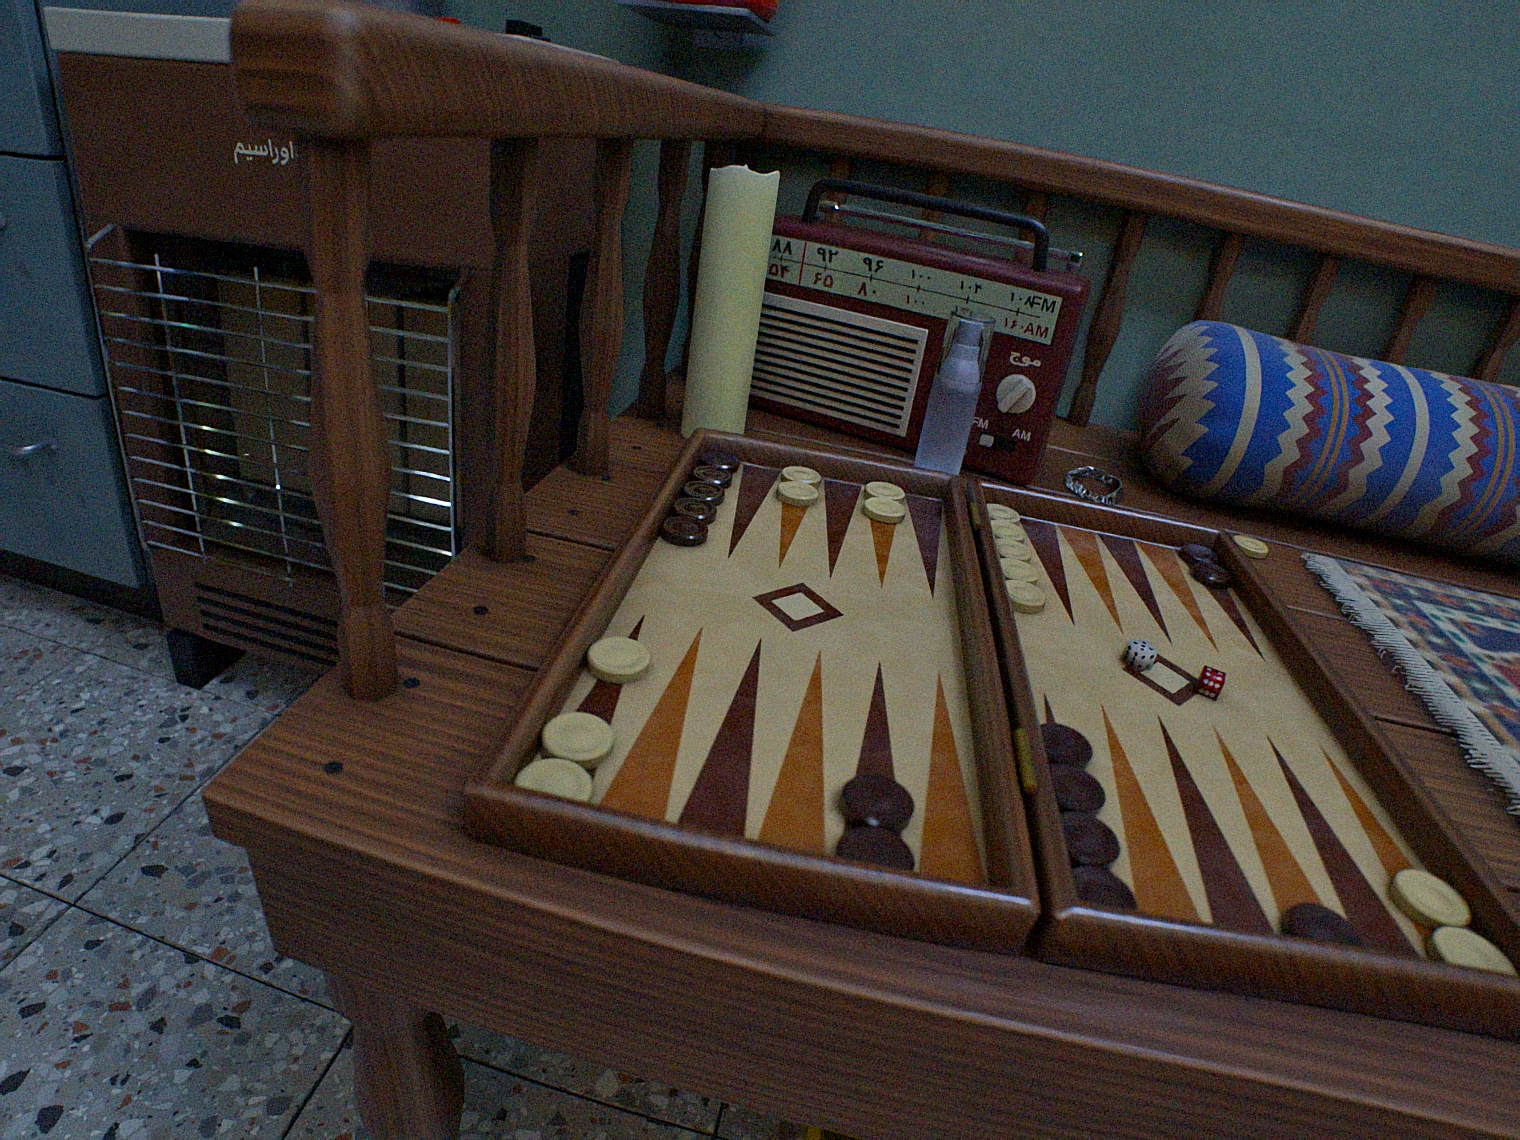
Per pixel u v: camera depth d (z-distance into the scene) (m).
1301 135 0.737
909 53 0.785
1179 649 0.469
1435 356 0.791
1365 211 0.751
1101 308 0.817
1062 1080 0.262
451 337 0.653
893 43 0.784
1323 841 0.337
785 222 0.690
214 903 0.708
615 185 0.501
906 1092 0.302
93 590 1.058
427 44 0.255
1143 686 0.430
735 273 0.607
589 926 0.275
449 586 0.444
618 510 0.548
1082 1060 0.255
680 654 0.405
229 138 0.649
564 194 0.710
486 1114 0.589
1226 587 0.548
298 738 0.327
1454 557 0.694
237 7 0.225
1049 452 0.777
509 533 0.465
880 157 0.789
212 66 0.625
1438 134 0.709
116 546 0.911
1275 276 0.797
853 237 0.668
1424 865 0.329
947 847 0.314
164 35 0.620
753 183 0.577
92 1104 0.543
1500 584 0.651
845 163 0.808
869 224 0.868
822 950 0.274
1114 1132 0.289
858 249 0.667
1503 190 0.715
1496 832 0.363
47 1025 0.585
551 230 0.702
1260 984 0.267
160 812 0.786
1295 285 0.796
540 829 0.286
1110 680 0.432
